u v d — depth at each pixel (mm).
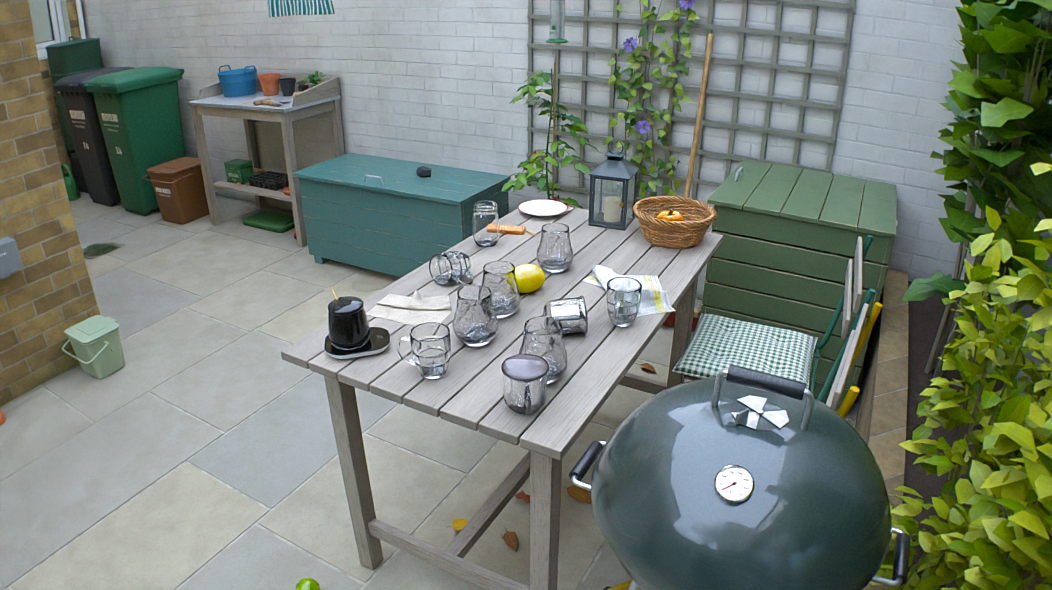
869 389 2178
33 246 2435
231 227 4258
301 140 4224
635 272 1841
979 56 1716
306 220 3622
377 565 1820
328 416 2457
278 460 2224
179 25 4368
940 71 2394
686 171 3102
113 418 2393
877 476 924
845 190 2512
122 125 4146
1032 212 1492
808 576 813
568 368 1406
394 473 2183
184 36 4386
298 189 3793
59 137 5037
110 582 1696
